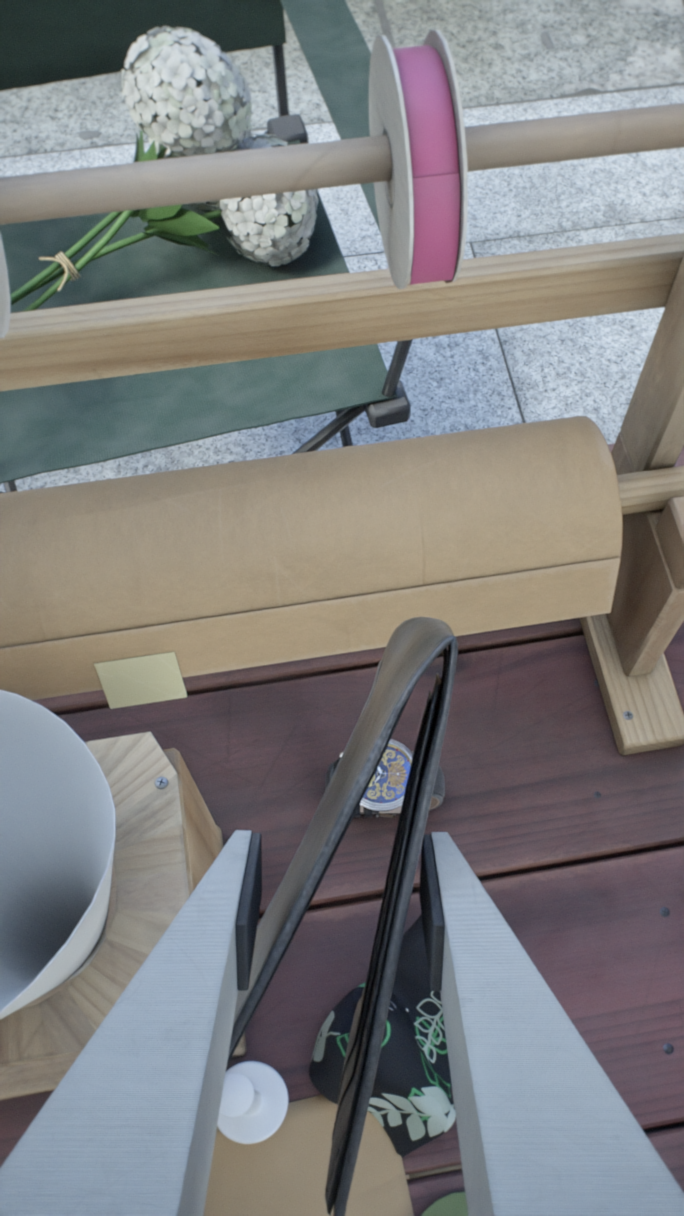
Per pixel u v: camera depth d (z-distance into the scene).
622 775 0.618
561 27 2.063
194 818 0.475
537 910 0.583
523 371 1.675
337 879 0.589
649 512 0.546
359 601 0.495
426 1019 0.540
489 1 2.097
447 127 0.329
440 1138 0.531
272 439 1.611
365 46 1.077
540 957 0.572
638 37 2.051
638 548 0.568
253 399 1.132
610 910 0.583
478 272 0.450
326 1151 0.528
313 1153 0.527
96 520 0.475
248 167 0.350
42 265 1.233
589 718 0.634
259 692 0.639
